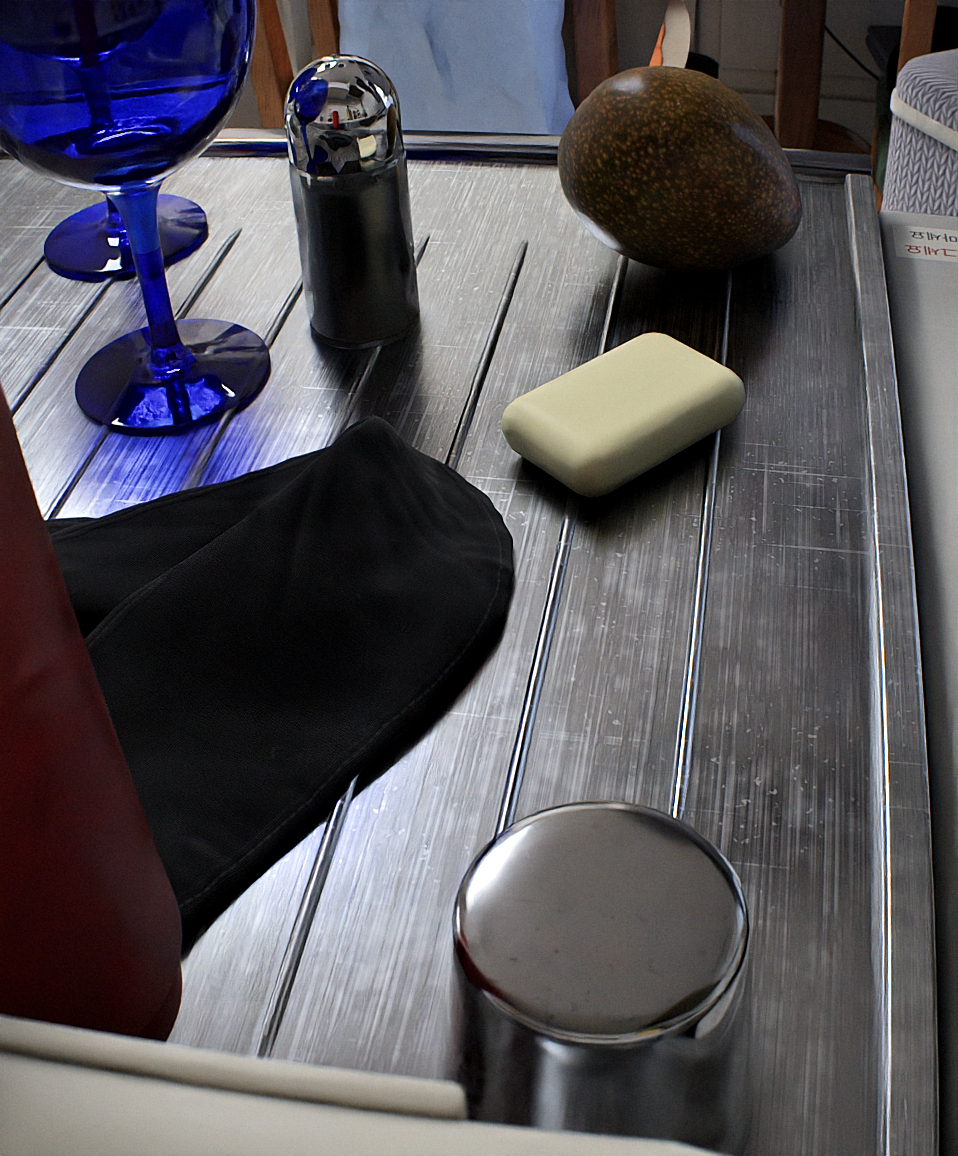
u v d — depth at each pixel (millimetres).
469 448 427
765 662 353
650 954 210
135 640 354
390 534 373
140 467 428
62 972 193
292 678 348
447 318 486
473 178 572
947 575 405
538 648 358
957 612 393
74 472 425
